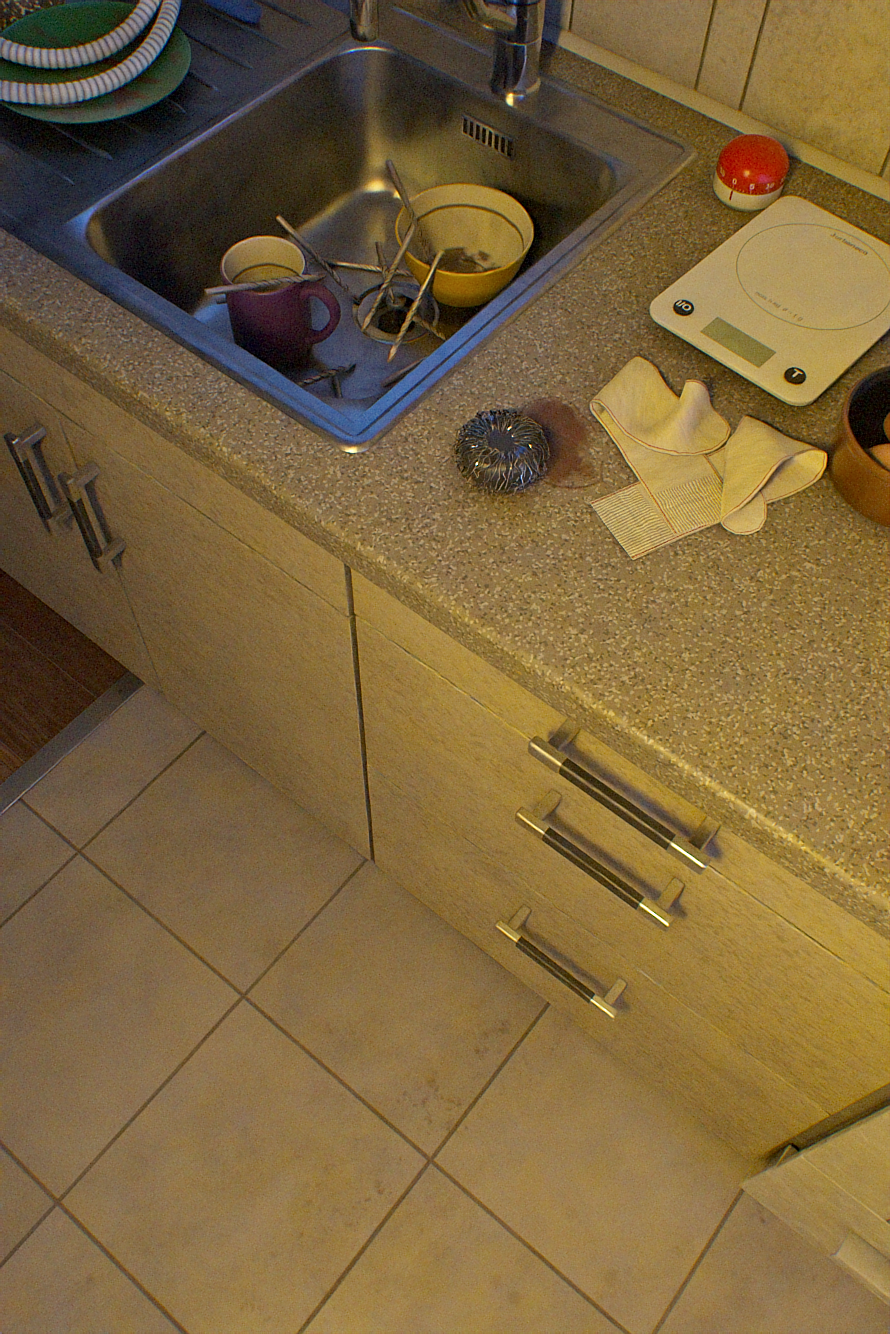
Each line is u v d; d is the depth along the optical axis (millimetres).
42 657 1815
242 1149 1450
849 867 708
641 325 951
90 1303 1358
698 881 933
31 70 1102
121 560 1349
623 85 1125
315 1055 1512
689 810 860
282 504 861
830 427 898
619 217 1016
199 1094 1483
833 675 780
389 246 1232
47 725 1753
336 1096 1486
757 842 744
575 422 893
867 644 794
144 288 955
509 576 816
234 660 1329
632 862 992
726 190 1019
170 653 1483
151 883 1628
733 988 1037
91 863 1642
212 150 1079
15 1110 1467
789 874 828
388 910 1616
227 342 926
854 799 732
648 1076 1390
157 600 1364
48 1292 1362
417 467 866
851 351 914
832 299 944
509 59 1075
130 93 1087
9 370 1159
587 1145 1463
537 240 1185
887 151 1018
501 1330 1355
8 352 1127
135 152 1059
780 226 990
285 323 1088
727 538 838
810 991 938
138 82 1098
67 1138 1451
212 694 1487
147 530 1218
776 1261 1400
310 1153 1449
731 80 1068
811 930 865
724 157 1010
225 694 1448
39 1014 1529
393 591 840
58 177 1036
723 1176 1448
